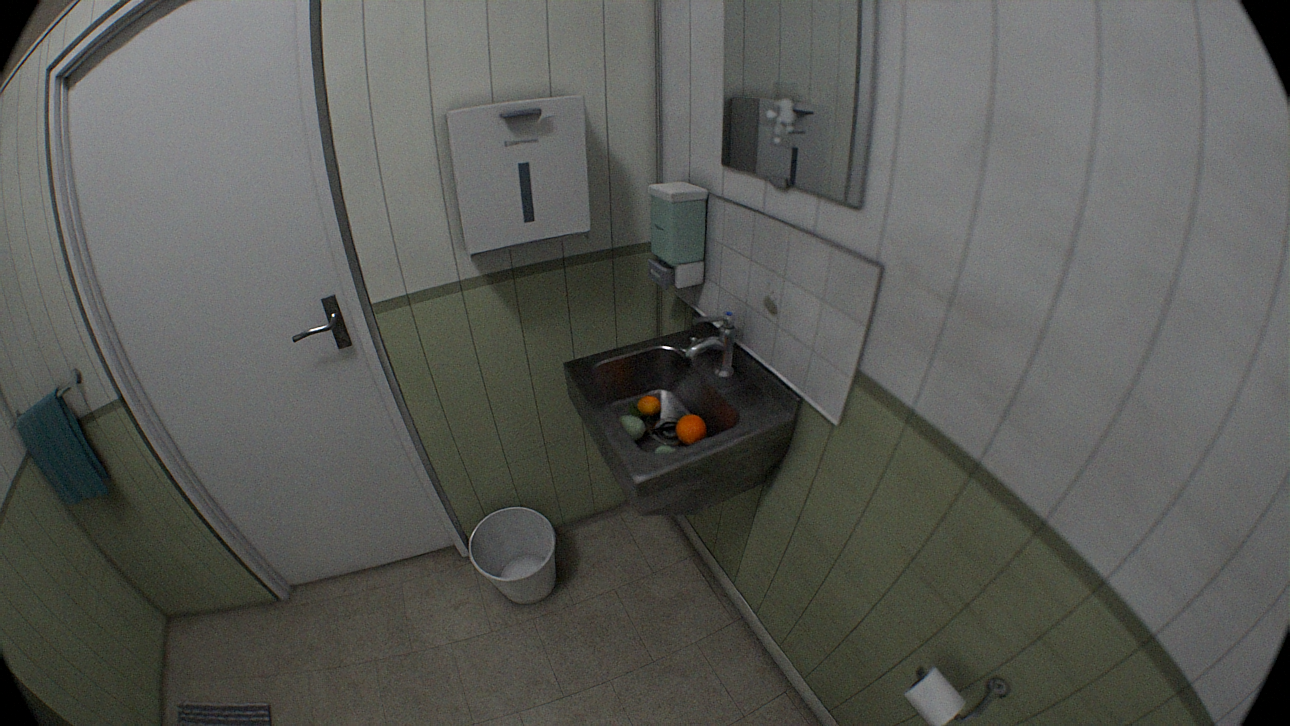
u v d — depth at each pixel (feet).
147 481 2.372
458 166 2.499
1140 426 0.797
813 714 3.203
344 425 3.581
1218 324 0.434
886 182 1.688
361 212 2.646
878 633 2.332
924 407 1.819
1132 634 0.684
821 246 2.170
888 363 1.981
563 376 4.208
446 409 3.800
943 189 1.430
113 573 2.135
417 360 3.438
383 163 2.551
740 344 3.132
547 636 4.096
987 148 1.174
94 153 1.094
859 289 2.012
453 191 2.904
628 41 2.822
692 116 2.887
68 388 1.364
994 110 1.077
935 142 1.381
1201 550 0.446
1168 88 0.363
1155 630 0.567
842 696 2.783
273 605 3.811
